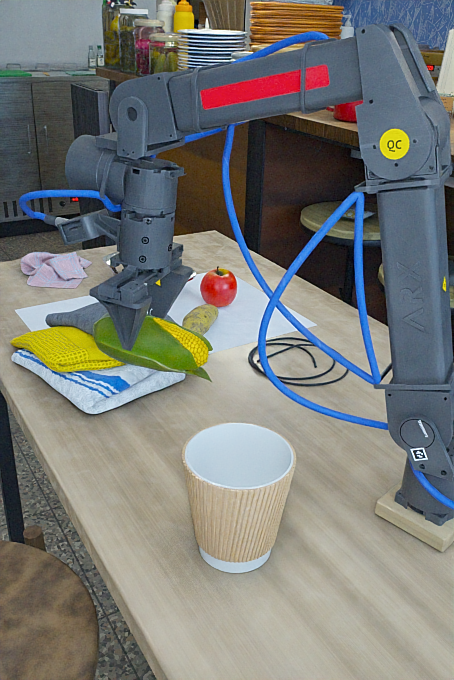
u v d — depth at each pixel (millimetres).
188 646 546
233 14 4526
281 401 890
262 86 569
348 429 835
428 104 539
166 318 1055
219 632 559
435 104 553
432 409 610
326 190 1953
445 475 621
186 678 520
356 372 625
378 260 2186
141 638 564
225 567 615
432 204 546
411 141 516
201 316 1048
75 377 859
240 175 1919
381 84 509
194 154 2131
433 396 605
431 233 554
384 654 545
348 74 533
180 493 716
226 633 558
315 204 1922
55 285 1224
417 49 559
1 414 1387
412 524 663
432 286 571
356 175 1989
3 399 1375
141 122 623
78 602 948
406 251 568
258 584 607
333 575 619
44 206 3801
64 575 992
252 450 649
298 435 820
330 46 532
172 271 768
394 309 594
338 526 678
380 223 571
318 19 2102
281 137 1798
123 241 700
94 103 2280
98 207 2464
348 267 1889
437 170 532
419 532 660
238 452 652
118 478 736
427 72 562
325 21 2119
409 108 507
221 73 580
